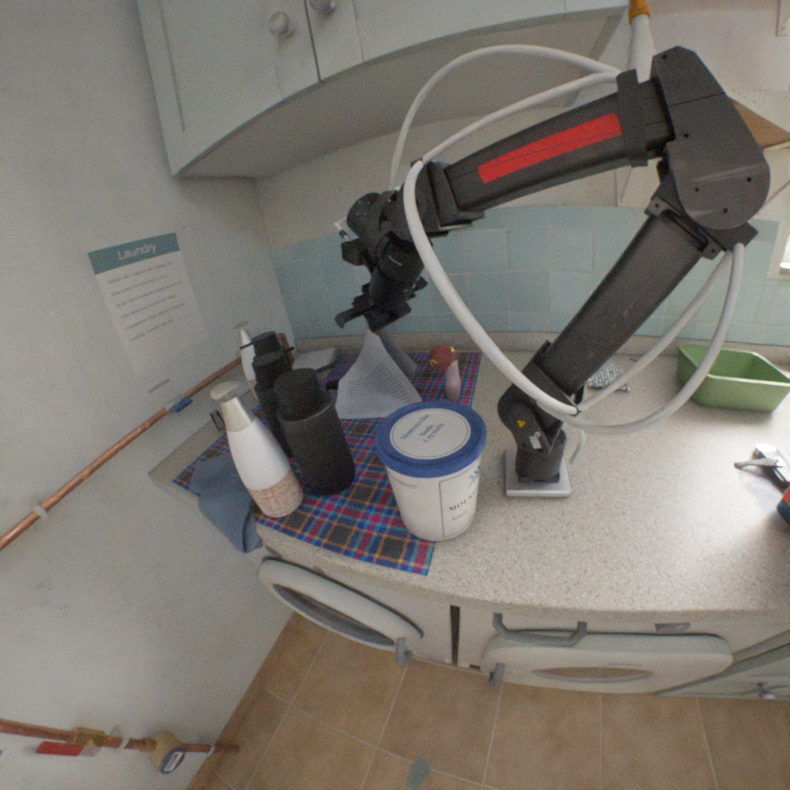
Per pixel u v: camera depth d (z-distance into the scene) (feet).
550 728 1.597
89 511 1.193
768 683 0.743
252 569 2.489
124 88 0.988
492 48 0.445
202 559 1.969
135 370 1.532
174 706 1.361
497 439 1.432
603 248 1.663
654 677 0.983
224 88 1.019
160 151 1.377
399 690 2.244
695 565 0.608
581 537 0.865
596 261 1.732
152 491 1.635
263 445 1.068
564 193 1.594
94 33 0.704
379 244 1.046
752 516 0.635
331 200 2.195
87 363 1.225
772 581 0.442
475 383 1.951
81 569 1.074
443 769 1.484
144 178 1.338
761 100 0.477
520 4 0.529
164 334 1.721
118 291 1.358
